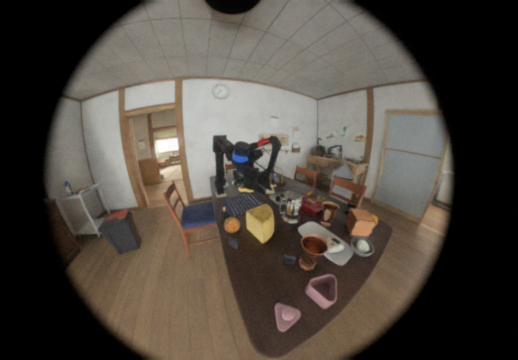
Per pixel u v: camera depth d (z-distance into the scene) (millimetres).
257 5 458
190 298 660
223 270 962
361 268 258
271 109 2387
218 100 1966
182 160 2045
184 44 846
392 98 1067
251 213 507
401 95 898
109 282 531
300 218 591
